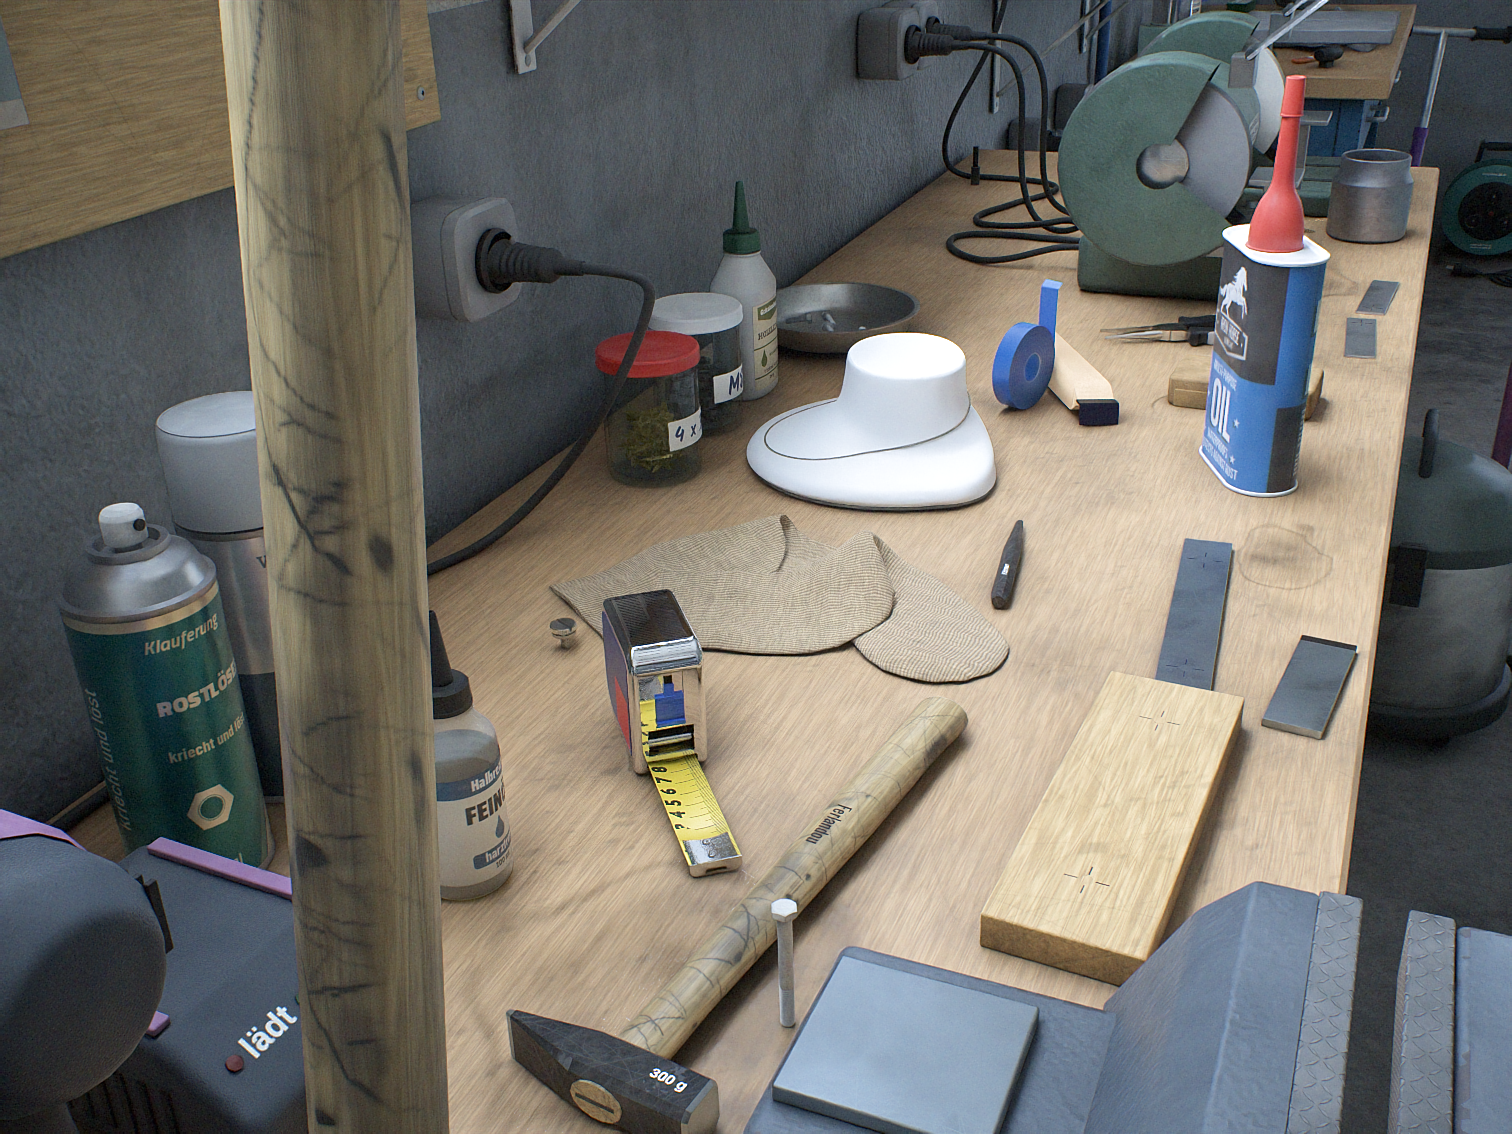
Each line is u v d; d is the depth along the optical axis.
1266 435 1.036
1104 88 1.332
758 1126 0.435
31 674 0.757
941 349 1.113
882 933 0.660
